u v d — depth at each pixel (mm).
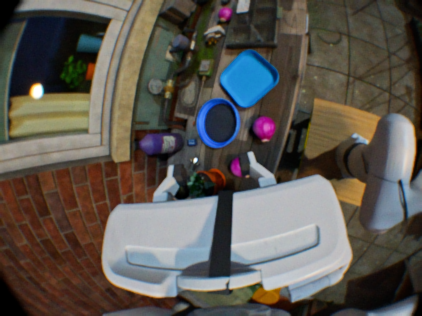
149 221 96
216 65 518
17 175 132
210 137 572
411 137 93
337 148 460
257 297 1057
